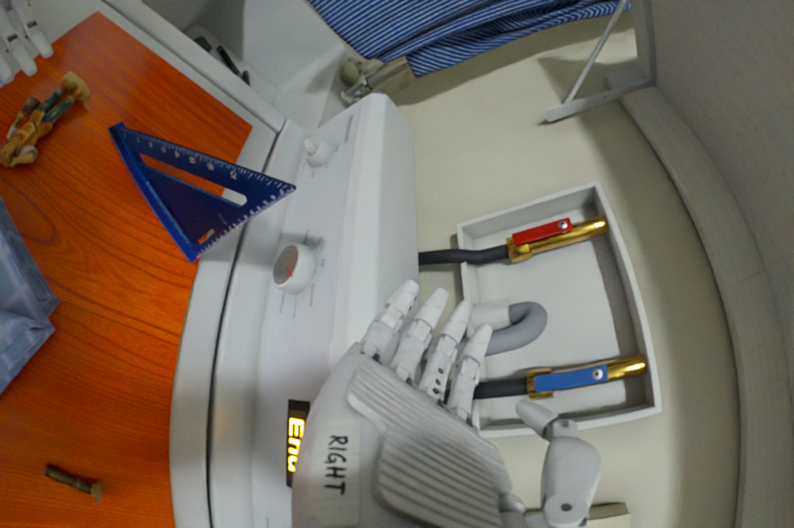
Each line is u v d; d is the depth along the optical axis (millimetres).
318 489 50
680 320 224
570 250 322
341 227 307
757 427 107
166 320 222
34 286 95
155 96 234
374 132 369
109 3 141
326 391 89
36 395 78
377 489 50
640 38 271
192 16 529
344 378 94
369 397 81
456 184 467
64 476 67
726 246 197
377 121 381
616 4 320
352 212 309
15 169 81
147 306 207
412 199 394
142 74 214
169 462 171
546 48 483
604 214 283
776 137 97
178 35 257
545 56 475
